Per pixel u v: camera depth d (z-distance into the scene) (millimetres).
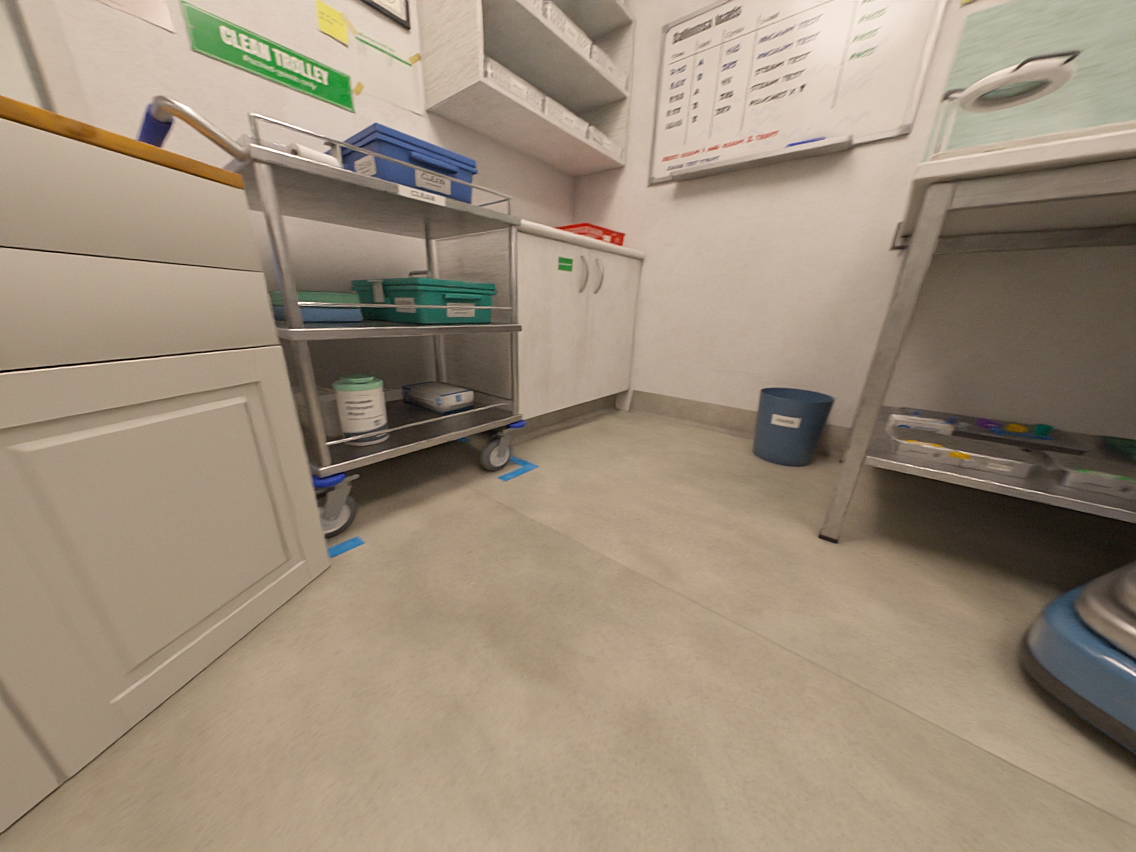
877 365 778
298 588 705
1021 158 586
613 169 1772
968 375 1194
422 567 785
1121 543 944
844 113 1223
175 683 520
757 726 502
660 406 1912
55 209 377
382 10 1109
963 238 1084
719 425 1742
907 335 1262
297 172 653
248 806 408
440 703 519
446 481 1168
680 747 475
